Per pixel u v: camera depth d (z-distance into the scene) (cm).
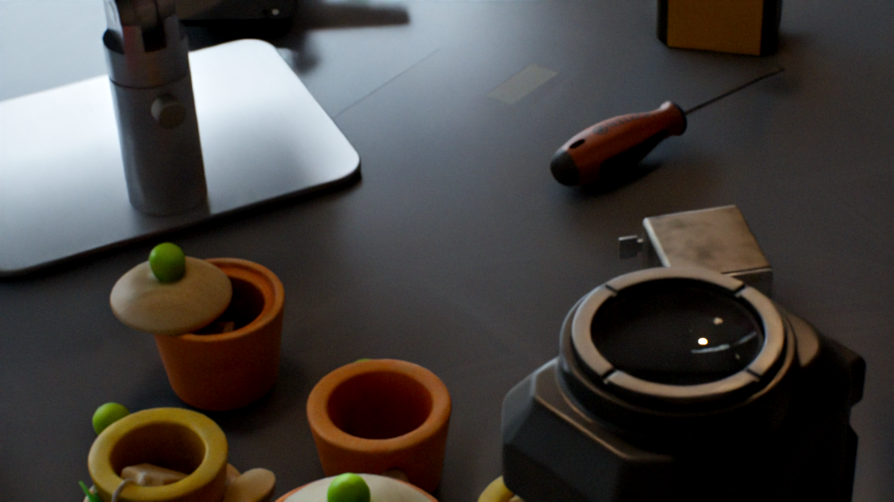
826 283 89.6
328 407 78.4
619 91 103.4
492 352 86.8
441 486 80.1
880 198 94.7
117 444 77.4
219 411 84.4
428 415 78.8
